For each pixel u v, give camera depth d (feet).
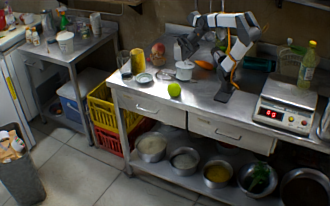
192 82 5.088
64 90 7.591
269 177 5.798
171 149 6.824
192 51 5.051
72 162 7.396
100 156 7.552
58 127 8.506
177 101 4.707
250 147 4.498
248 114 4.377
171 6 6.408
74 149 7.771
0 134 5.729
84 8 7.717
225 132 4.587
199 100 4.703
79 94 6.862
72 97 7.356
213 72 5.344
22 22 8.032
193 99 4.730
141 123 7.381
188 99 4.736
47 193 6.579
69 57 6.418
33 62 7.005
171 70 5.431
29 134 7.588
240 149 6.706
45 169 7.197
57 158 7.510
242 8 5.622
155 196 6.511
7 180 5.439
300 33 5.273
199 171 6.264
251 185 5.581
